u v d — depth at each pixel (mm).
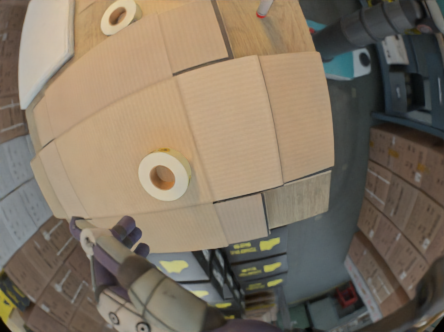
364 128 1037
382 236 907
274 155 246
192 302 58
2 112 455
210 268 588
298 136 235
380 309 583
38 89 231
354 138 1068
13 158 614
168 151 230
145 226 299
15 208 540
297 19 209
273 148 242
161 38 192
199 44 197
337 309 1838
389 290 590
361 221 1278
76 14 186
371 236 1080
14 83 549
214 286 539
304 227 1345
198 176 259
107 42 189
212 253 673
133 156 251
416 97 687
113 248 69
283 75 208
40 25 154
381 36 280
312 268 1593
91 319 745
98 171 262
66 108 223
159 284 60
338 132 1059
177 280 517
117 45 192
